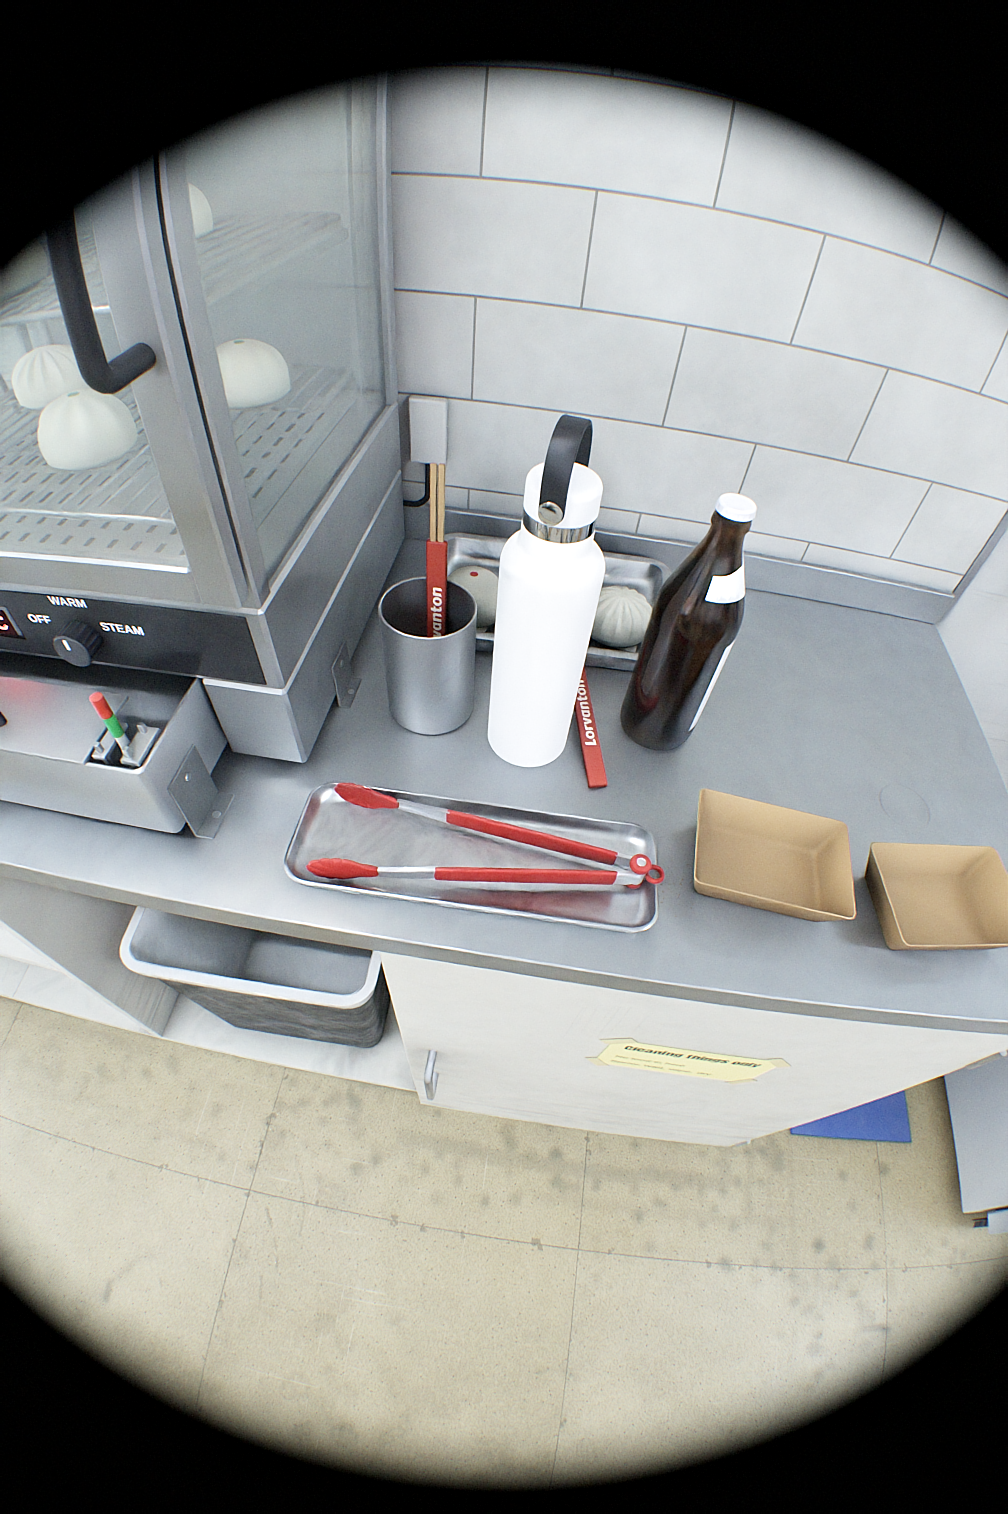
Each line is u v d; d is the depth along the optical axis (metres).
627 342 0.558
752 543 0.705
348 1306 0.946
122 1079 1.130
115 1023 1.086
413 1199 1.058
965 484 0.603
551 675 0.461
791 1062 0.575
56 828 0.479
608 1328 0.951
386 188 0.443
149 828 0.460
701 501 0.675
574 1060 0.663
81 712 0.422
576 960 0.447
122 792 0.423
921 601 0.714
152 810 0.437
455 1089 0.901
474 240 0.505
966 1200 1.038
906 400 0.552
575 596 0.406
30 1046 1.144
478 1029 0.614
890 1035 0.485
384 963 0.496
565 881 0.468
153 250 0.218
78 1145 1.048
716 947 0.461
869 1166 1.126
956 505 0.623
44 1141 1.042
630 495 0.682
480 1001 0.540
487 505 0.716
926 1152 1.142
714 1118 0.841
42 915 0.741
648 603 0.704
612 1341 0.938
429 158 0.454
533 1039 0.616
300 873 0.467
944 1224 1.055
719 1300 0.981
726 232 0.471
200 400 0.284
